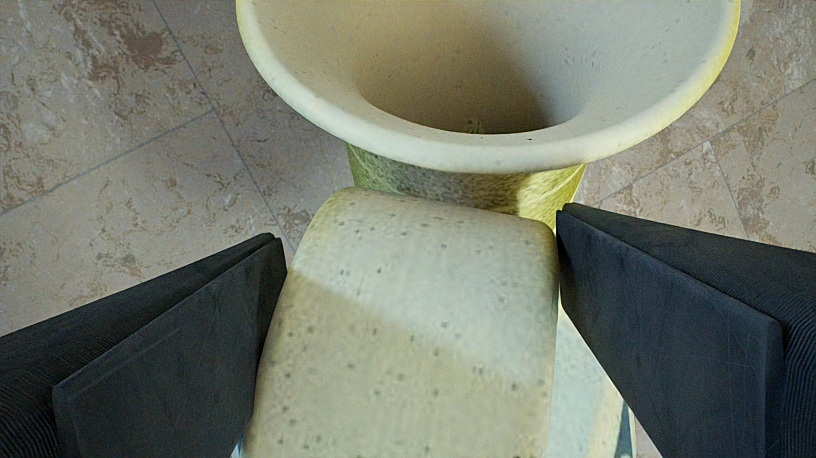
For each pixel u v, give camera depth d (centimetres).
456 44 15.8
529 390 8.0
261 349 8.9
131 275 42.2
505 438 7.8
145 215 42.1
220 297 7.5
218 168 42.8
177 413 6.0
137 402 5.2
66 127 40.5
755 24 50.5
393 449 8.0
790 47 51.4
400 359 8.3
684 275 5.5
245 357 8.2
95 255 41.6
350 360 8.4
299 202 44.2
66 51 40.1
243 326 8.2
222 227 43.2
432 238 9.6
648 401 6.7
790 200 52.9
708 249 5.9
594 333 8.7
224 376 7.3
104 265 41.8
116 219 41.7
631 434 20.5
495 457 7.8
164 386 5.8
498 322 8.6
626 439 19.9
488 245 9.6
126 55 40.9
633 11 11.9
